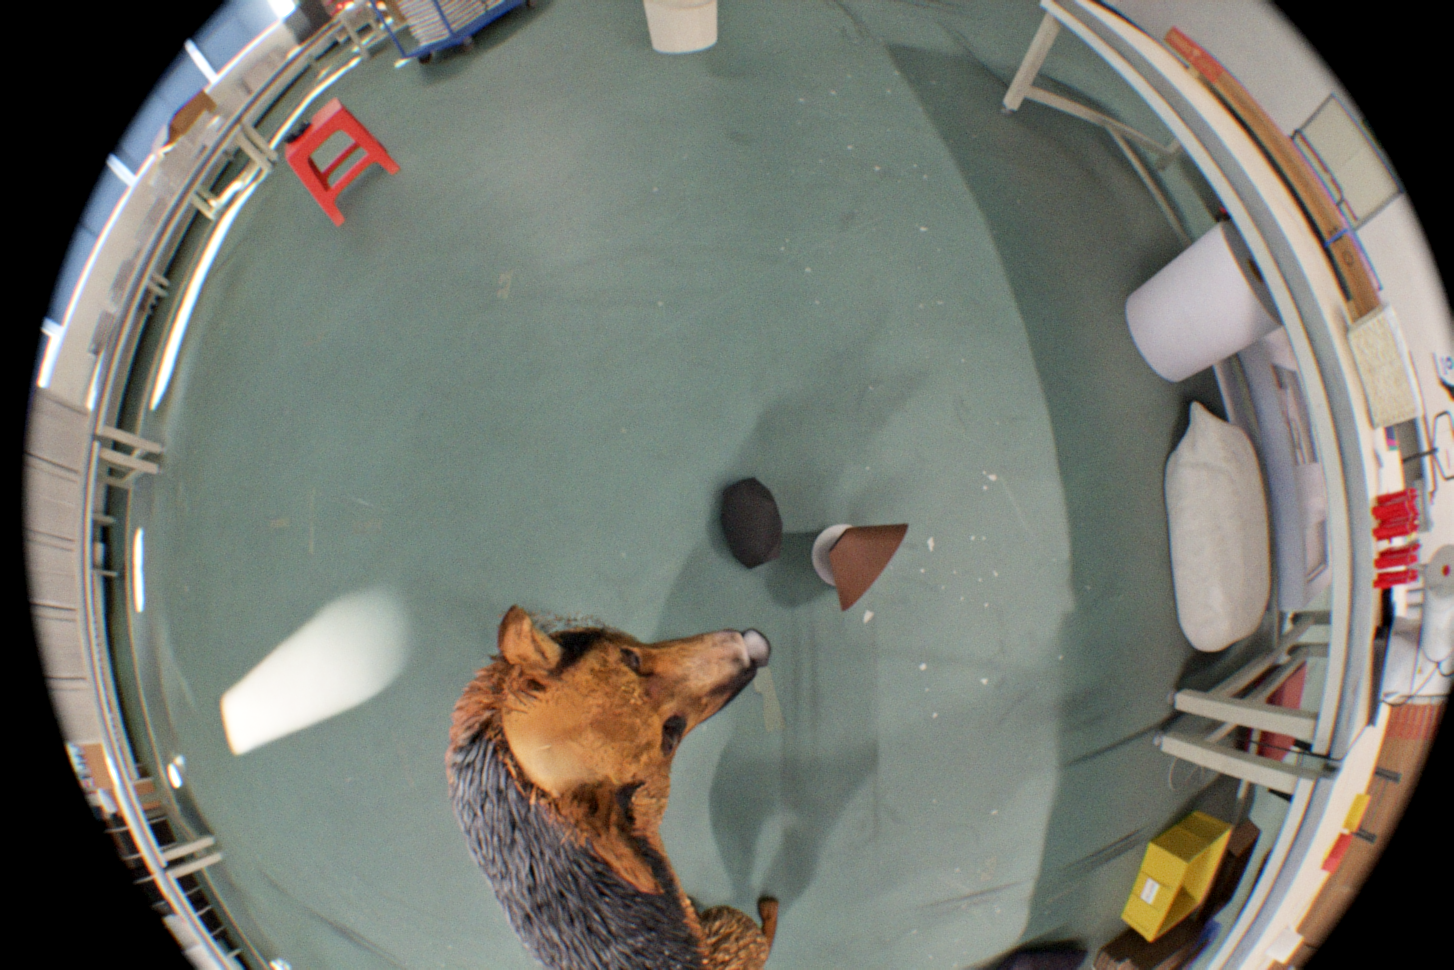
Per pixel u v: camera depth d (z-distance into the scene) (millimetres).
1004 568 928
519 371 990
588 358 994
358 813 793
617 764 271
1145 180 1006
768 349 998
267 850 692
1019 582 923
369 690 863
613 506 943
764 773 860
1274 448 787
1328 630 860
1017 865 803
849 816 842
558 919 288
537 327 1008
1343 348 276
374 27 1421
